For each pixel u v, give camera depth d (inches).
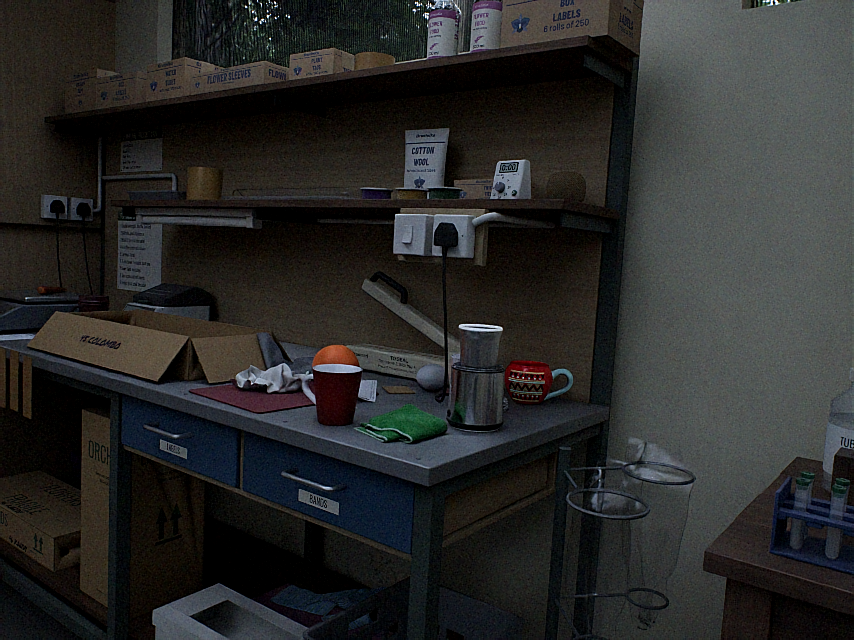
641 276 62.53
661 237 61.32
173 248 100.71
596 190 61.84
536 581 70.23
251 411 52.40
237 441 54.32
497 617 60.72
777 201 55.67
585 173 62.40
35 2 102.93
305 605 73.44
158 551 72.10
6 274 103.58
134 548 69.91
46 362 69.78
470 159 69.64
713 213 58.63
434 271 72.87
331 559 87.75
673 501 61.63
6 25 100.24
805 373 54.97
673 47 60.04
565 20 54.50
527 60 57.56
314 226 83.25
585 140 62.27
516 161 57.13
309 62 72.93
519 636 58.76
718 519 59.39
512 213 60.21
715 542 36.56
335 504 47.99
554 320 64.82
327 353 56.49
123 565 66.20
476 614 62.04
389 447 45.12
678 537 61.49
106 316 81.51
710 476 59.64
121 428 64.34
